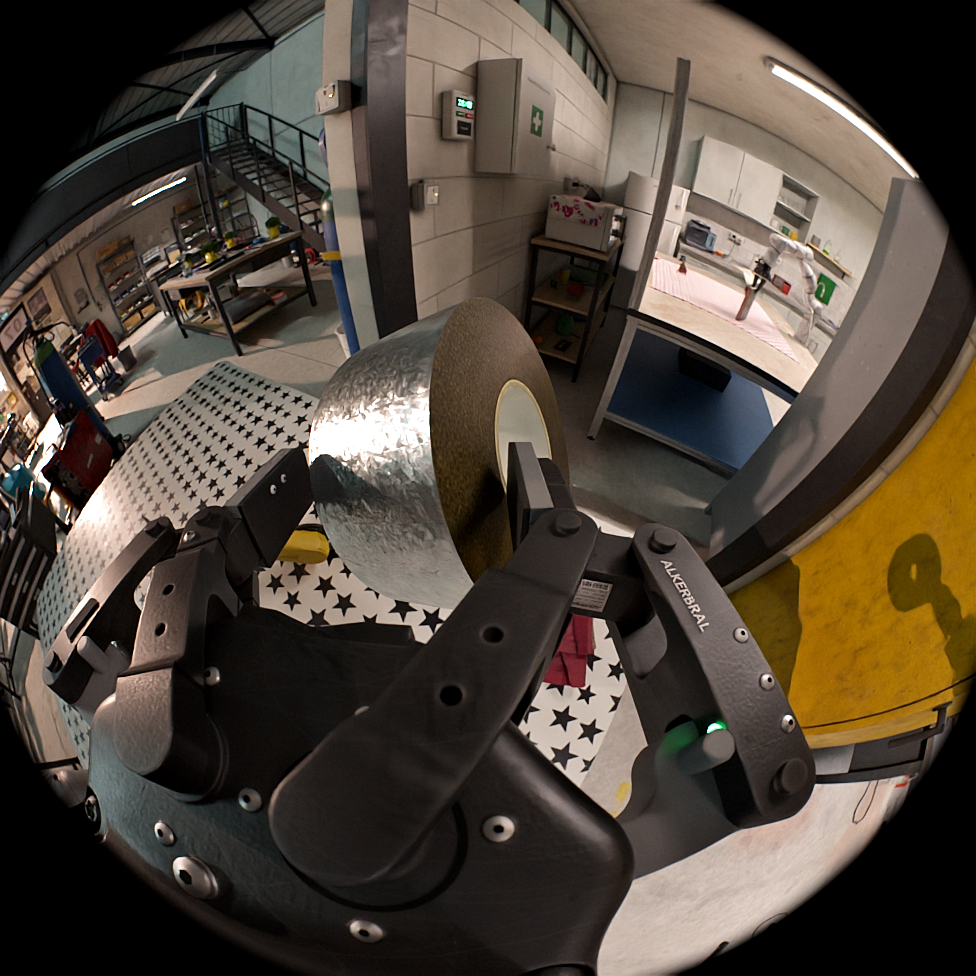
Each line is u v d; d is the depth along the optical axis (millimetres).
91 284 2028
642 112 1375
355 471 89
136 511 524
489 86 463
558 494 78
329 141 382
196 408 759
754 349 1020
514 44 375
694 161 1561
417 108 418
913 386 185
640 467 1580
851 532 408
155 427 714
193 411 751
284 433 688
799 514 556
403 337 96
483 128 605
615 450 1643
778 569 673
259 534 73
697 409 1551
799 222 1328
